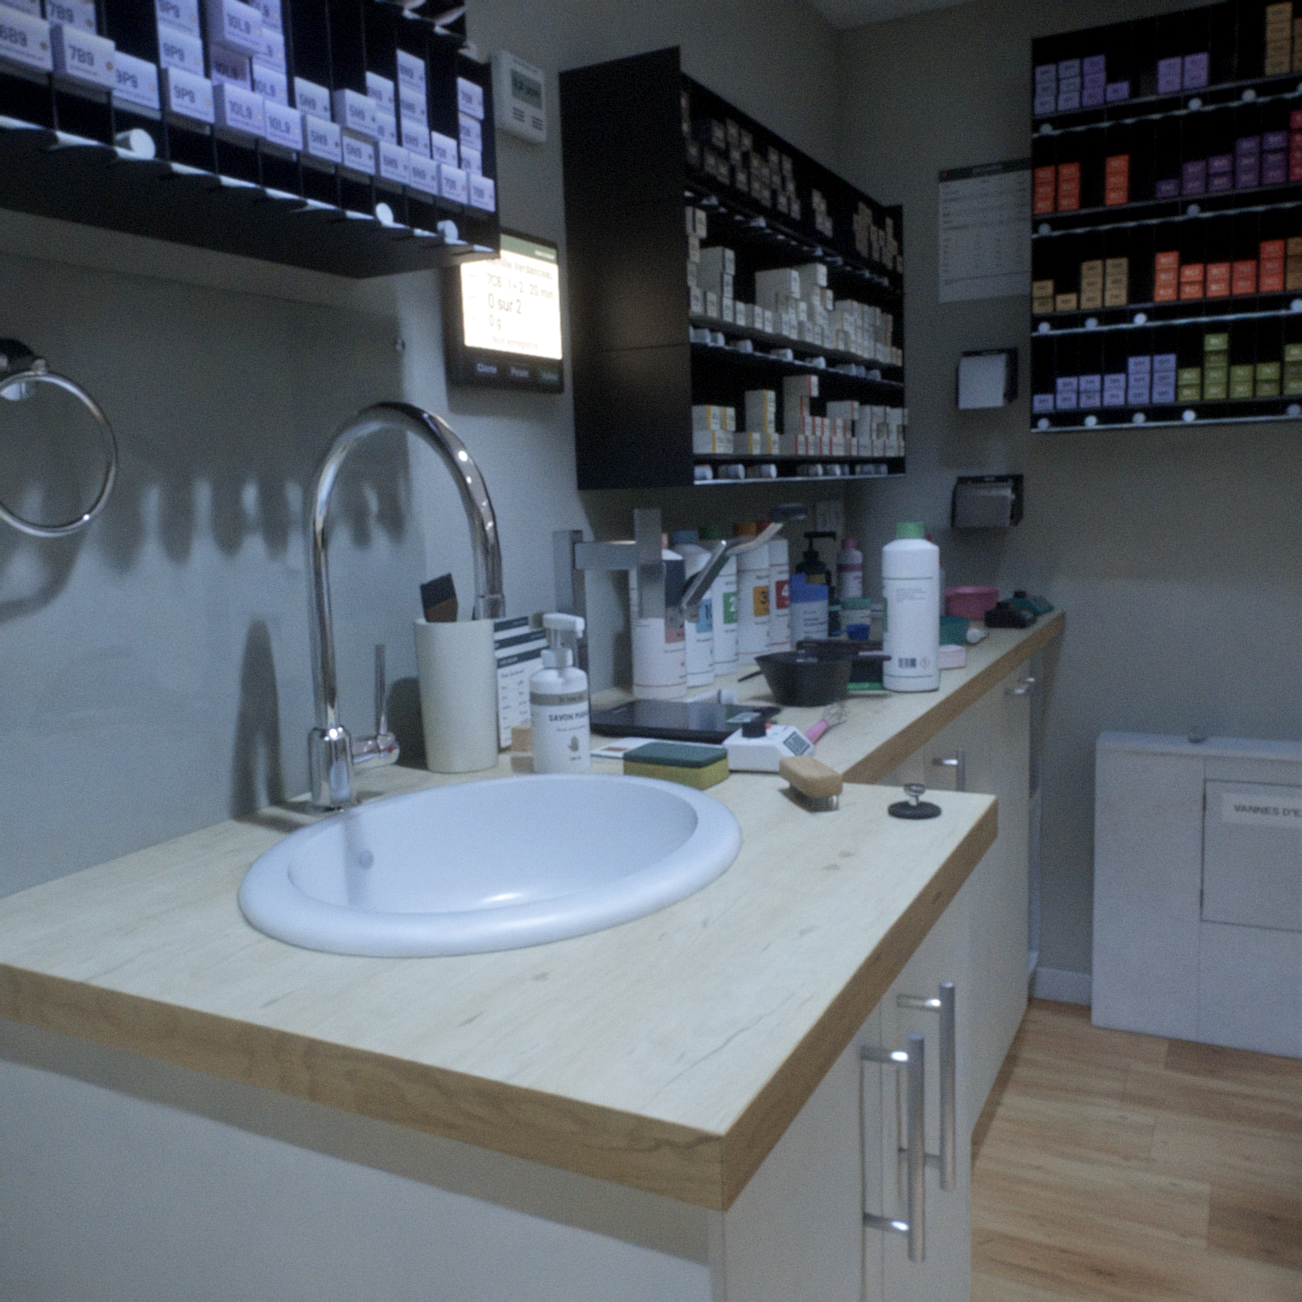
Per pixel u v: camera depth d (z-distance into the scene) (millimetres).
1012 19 2479
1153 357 2289
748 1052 636
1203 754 2401
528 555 1596
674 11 1933
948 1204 1101
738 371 1865
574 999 711
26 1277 895
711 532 1875
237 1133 761
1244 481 2402
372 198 1040
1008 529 2628
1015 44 2483
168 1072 784
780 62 2351
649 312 1611
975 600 2436
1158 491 2478
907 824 1042
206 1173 781
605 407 1662
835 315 2131
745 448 1825
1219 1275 1771
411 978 751
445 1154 681
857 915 830
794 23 2413
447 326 1424
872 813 1080
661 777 1197
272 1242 761
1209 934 2449
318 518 1111
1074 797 2643
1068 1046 2500
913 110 2596
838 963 749
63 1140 849
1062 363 2449
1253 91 2151
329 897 1020
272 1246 761
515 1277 670
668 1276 621
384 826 1098
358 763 1162
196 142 888
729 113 1814
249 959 791
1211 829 2417
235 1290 784
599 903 826
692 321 1688
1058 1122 2209
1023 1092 2321
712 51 2067
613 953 779
